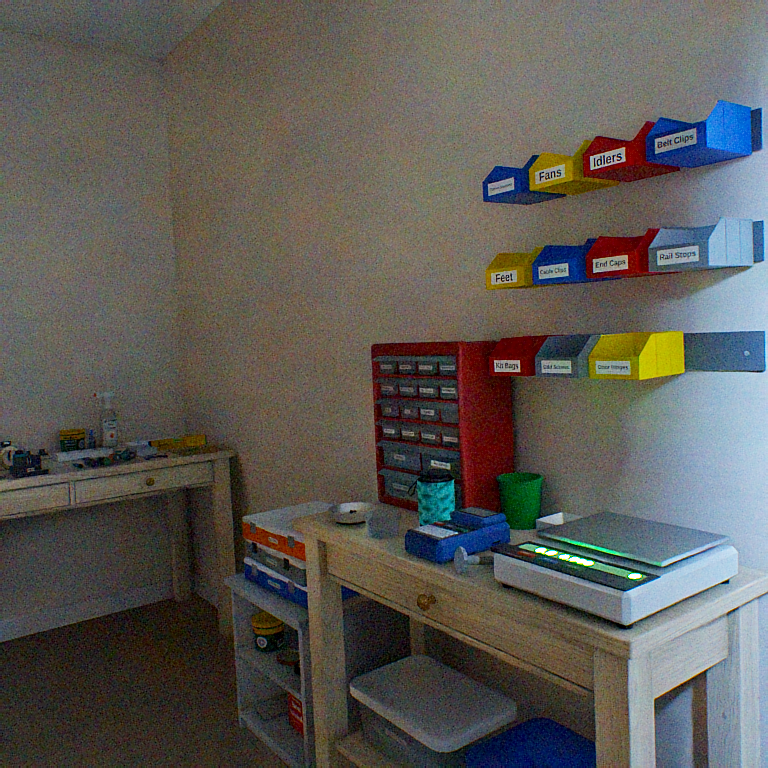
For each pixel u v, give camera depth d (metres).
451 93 1.758
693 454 1.316
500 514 1.407
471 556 1.261
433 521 1.484
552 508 1.595
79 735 2.172
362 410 2.164
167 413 3.290
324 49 2.189
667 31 1.298
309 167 2.306
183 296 3.243
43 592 2.995
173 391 3.305
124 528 3.186
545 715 1.656
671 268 1.165
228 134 2.759
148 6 2.734
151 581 3.263
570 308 1.516
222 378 2.966
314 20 2.222
